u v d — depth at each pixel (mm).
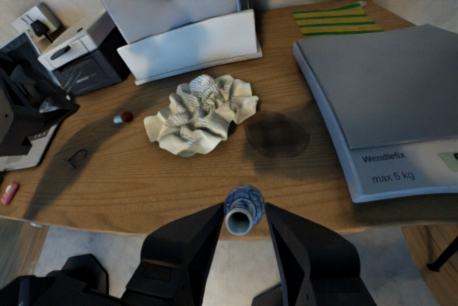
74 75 429
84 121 415
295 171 215
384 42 239
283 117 260
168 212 234
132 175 283
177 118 301
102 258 423
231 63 365
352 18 349
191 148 274
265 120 266
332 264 53
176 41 323
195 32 307
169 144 264
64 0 444
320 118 242
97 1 458
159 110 348
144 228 231
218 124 248
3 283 1049
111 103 417
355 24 334
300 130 241
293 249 71
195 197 235
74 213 277
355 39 260
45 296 53
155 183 263
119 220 247
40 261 464
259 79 316
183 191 244
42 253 478
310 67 258
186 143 256
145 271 64
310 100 262
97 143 353
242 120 269
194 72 383
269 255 335
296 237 69
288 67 313
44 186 337
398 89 190
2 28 498
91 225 256
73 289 56
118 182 284
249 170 233
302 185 204
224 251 362
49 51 363
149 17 299
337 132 197
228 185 231
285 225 83
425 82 183
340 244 57
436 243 572
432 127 154
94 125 391
